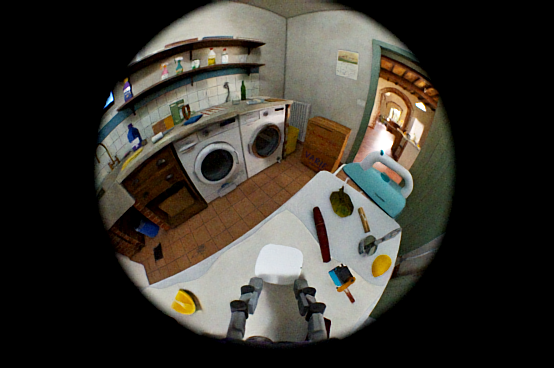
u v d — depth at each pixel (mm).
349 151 1458
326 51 778
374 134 3430
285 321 56
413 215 441
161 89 486
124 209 248
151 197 529
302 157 1668
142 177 420
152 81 331
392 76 1171
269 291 111
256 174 1539
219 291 96
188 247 729
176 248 668
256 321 54
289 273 110
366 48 374
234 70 972
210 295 83
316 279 125
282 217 224
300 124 1801
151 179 500
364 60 531
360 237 176
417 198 464
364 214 207
